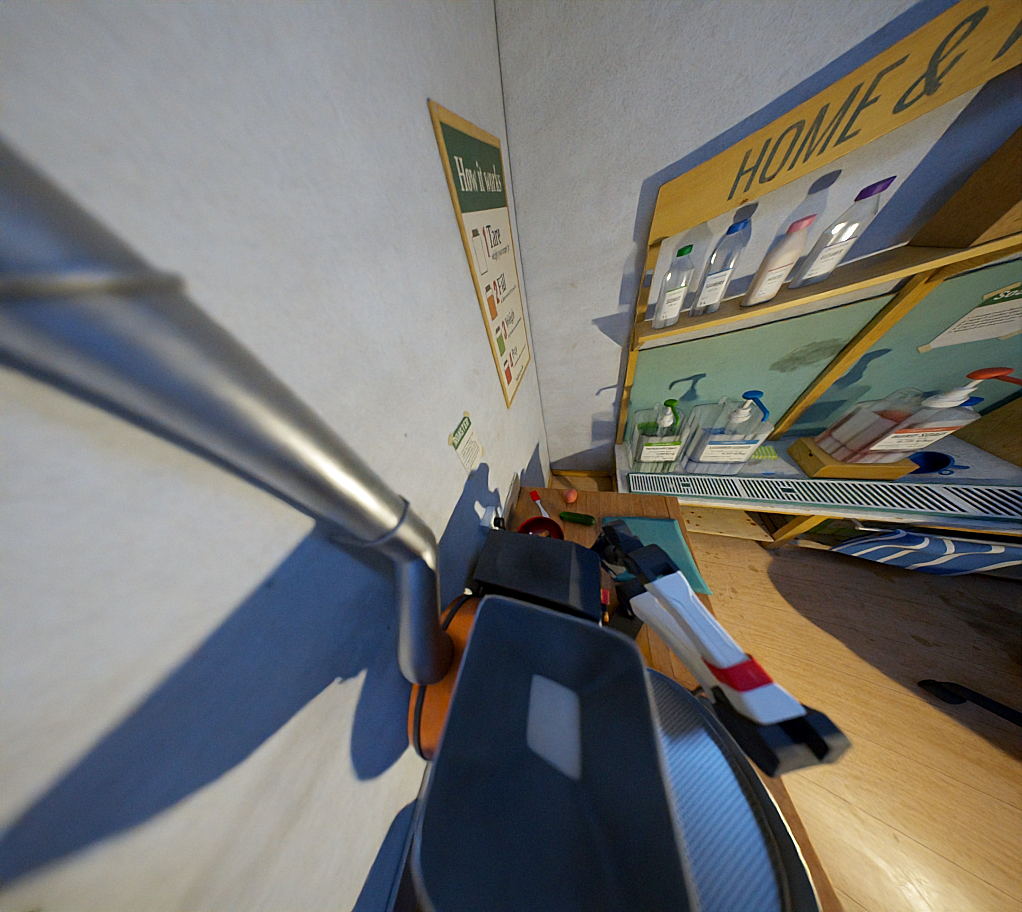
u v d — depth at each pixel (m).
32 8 0.200
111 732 0.212
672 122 0.833
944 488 1.070
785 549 1.401
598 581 0.495
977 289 0.947
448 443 0.600
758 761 0.387
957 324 1.003
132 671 0.213
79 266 0.133
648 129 0.848
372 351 0.389
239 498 0.252
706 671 0.454
